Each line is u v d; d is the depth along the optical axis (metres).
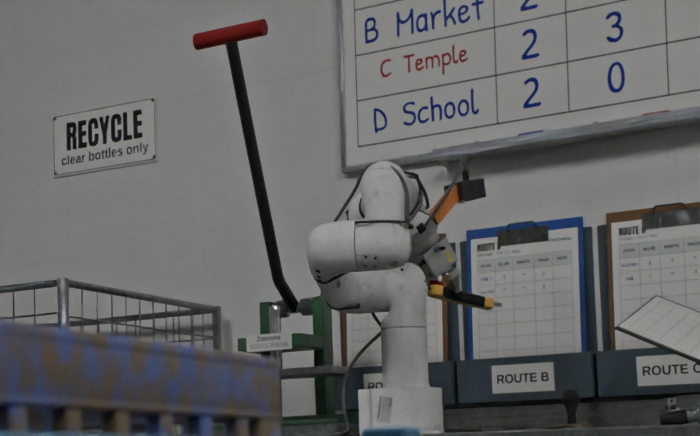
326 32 3.229
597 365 2.824
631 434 2.325
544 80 2.950
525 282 2.943
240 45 3.343
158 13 3.467
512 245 2.966
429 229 2.663
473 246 3.009
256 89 3.313
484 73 3.016
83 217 3.547
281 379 2.969
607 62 2.888
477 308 2.989
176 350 0.806
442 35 3.069
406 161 3.089
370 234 2.436
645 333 2.463
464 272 3.021
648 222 2.831
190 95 3.406
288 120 3.265
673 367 2.752
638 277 2.830
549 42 2.950
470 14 3.040
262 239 3.281
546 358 2.876
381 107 3.131
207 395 0.834
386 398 2.578
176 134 3.419
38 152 3.632
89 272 3.527
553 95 2.938
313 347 2.923
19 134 3.667
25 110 3.661
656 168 2.842
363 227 2.446
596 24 2.904
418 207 2.478
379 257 2.436
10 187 3.672
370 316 3.111
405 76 3.107
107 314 3.492
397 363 2.600
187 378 0.815
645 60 2.851
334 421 2.805
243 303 3.296
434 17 3.081
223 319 3.321
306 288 3.215
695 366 2.733
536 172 2.962
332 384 2.985
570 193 2.923
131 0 3.511
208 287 3.347
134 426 0.960
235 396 0.864
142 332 3.435
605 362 2.817
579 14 2.923
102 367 0.739
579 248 2.896
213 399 0.840
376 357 3.092
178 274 3.392
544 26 2.958
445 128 3.052
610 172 2.886
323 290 2.567
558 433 2.384
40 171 3.625
